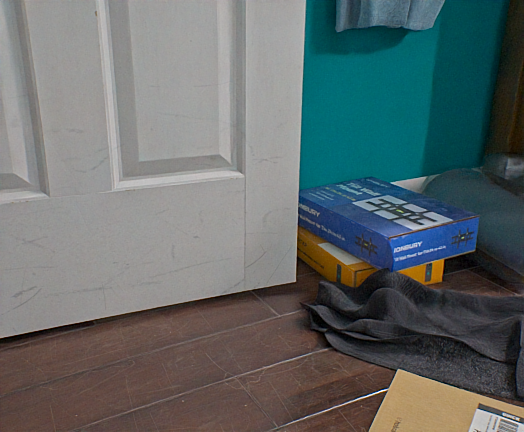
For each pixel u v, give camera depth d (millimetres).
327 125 1402
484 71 1572
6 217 986
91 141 996
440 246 1193
